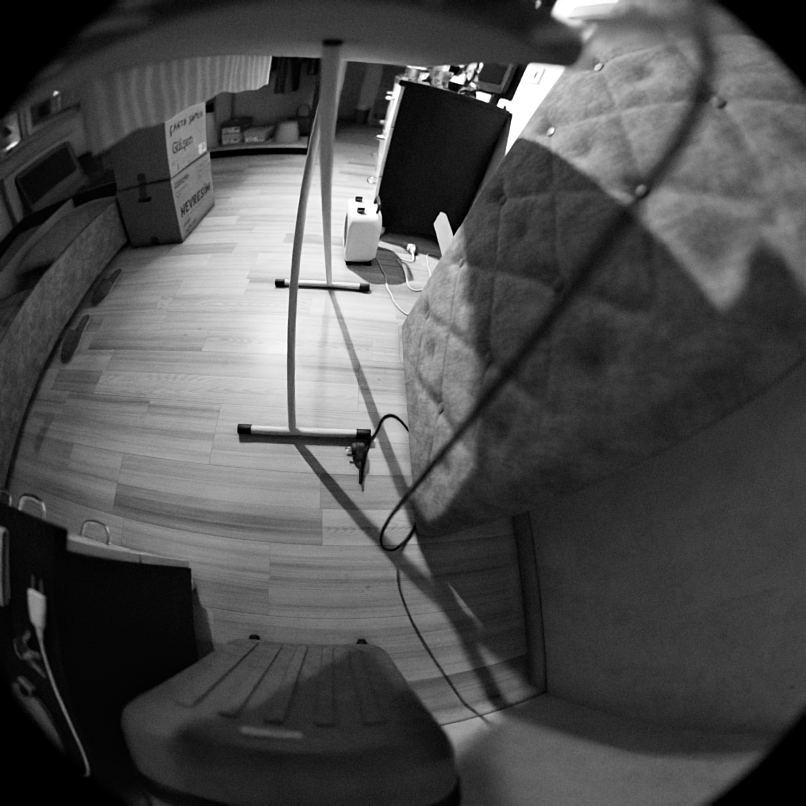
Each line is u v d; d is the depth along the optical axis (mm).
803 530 132
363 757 135
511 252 512
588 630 479
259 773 92
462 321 659
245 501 690
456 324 682
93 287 839
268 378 881
